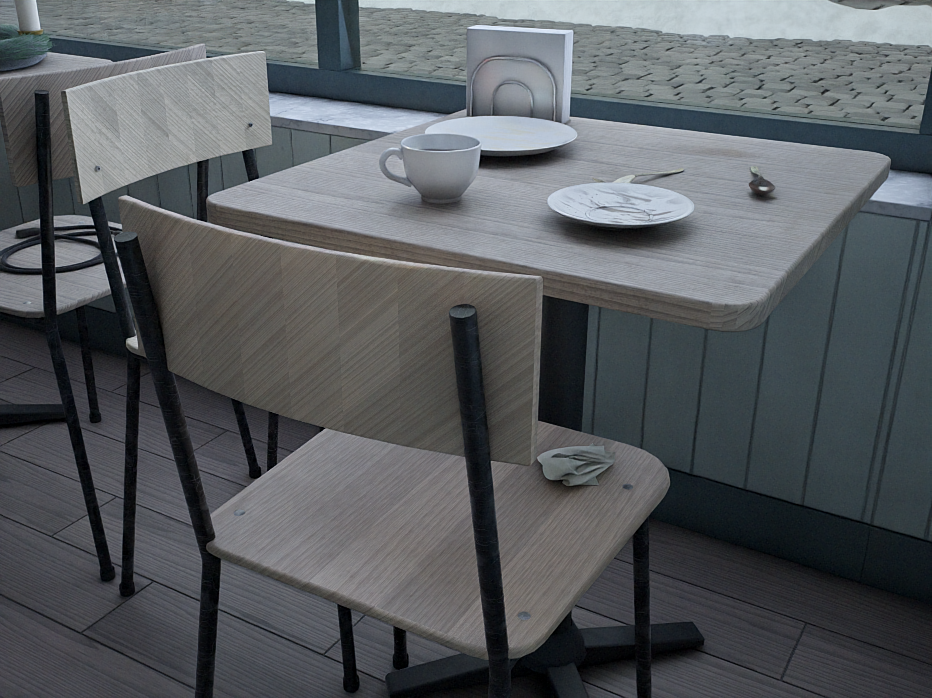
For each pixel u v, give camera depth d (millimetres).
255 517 1071
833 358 1617
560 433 1236
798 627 1622
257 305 817
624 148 1362
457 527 1056
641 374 1803
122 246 854
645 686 1293
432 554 1014
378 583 972
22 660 1549
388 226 1052
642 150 1352
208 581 1053
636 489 1123
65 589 1702
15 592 1695
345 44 2131
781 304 1630
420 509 1086
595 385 1864
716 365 1724
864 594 1698
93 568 1753
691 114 1793
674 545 1818
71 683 1505
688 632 1571
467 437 763
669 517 1872
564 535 1044
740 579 1731
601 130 1460
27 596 1686
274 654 1560
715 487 1801
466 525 1059
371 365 785
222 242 815
